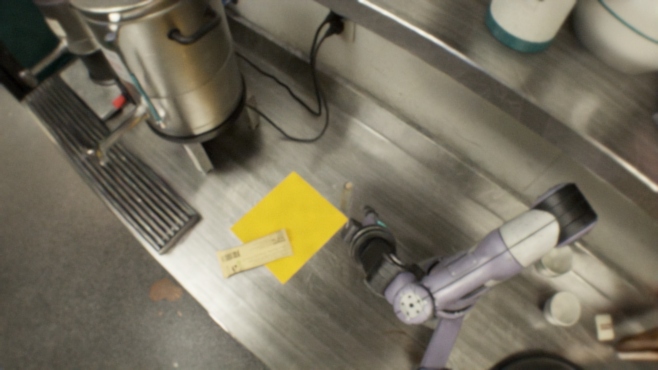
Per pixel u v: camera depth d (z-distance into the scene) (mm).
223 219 861
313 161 928
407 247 837
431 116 827
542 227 385
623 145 253
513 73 280
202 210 870
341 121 979
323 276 808
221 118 791
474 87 301
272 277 806
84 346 1537
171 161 925
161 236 838
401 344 748
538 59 288
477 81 294
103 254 1727
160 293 1656
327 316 772
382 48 771
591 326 754
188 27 565
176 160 927
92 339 1553
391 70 804
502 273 401
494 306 780
